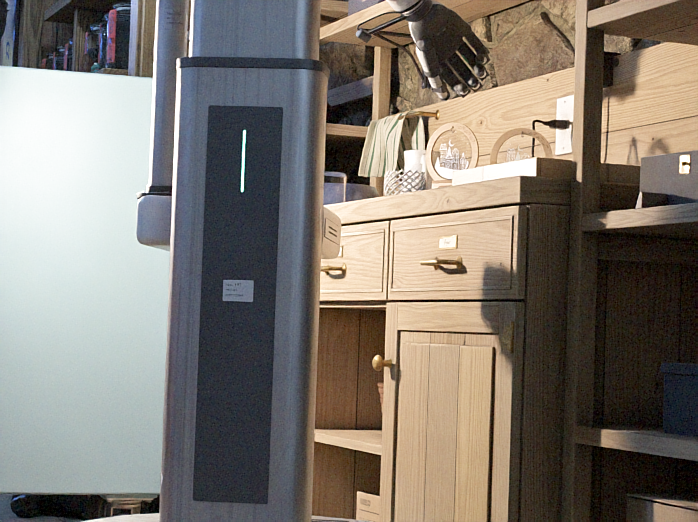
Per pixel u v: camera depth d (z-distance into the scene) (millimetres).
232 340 2424
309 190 2436
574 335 2595
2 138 3692
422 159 3720
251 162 2434
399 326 2996
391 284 3038
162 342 3782
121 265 3761
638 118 3097
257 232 2428
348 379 3576
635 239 2644
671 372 2446
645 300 2686
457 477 2750
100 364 3739
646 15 2494
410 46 4174
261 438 2412
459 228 2793
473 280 2734
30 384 3692
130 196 3772
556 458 2611
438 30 3130
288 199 2429
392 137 3989
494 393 2655
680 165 2463
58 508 4946
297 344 2420
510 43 3646
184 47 2621
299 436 2418
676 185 2471
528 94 3502
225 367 2423
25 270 3697
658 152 3028
